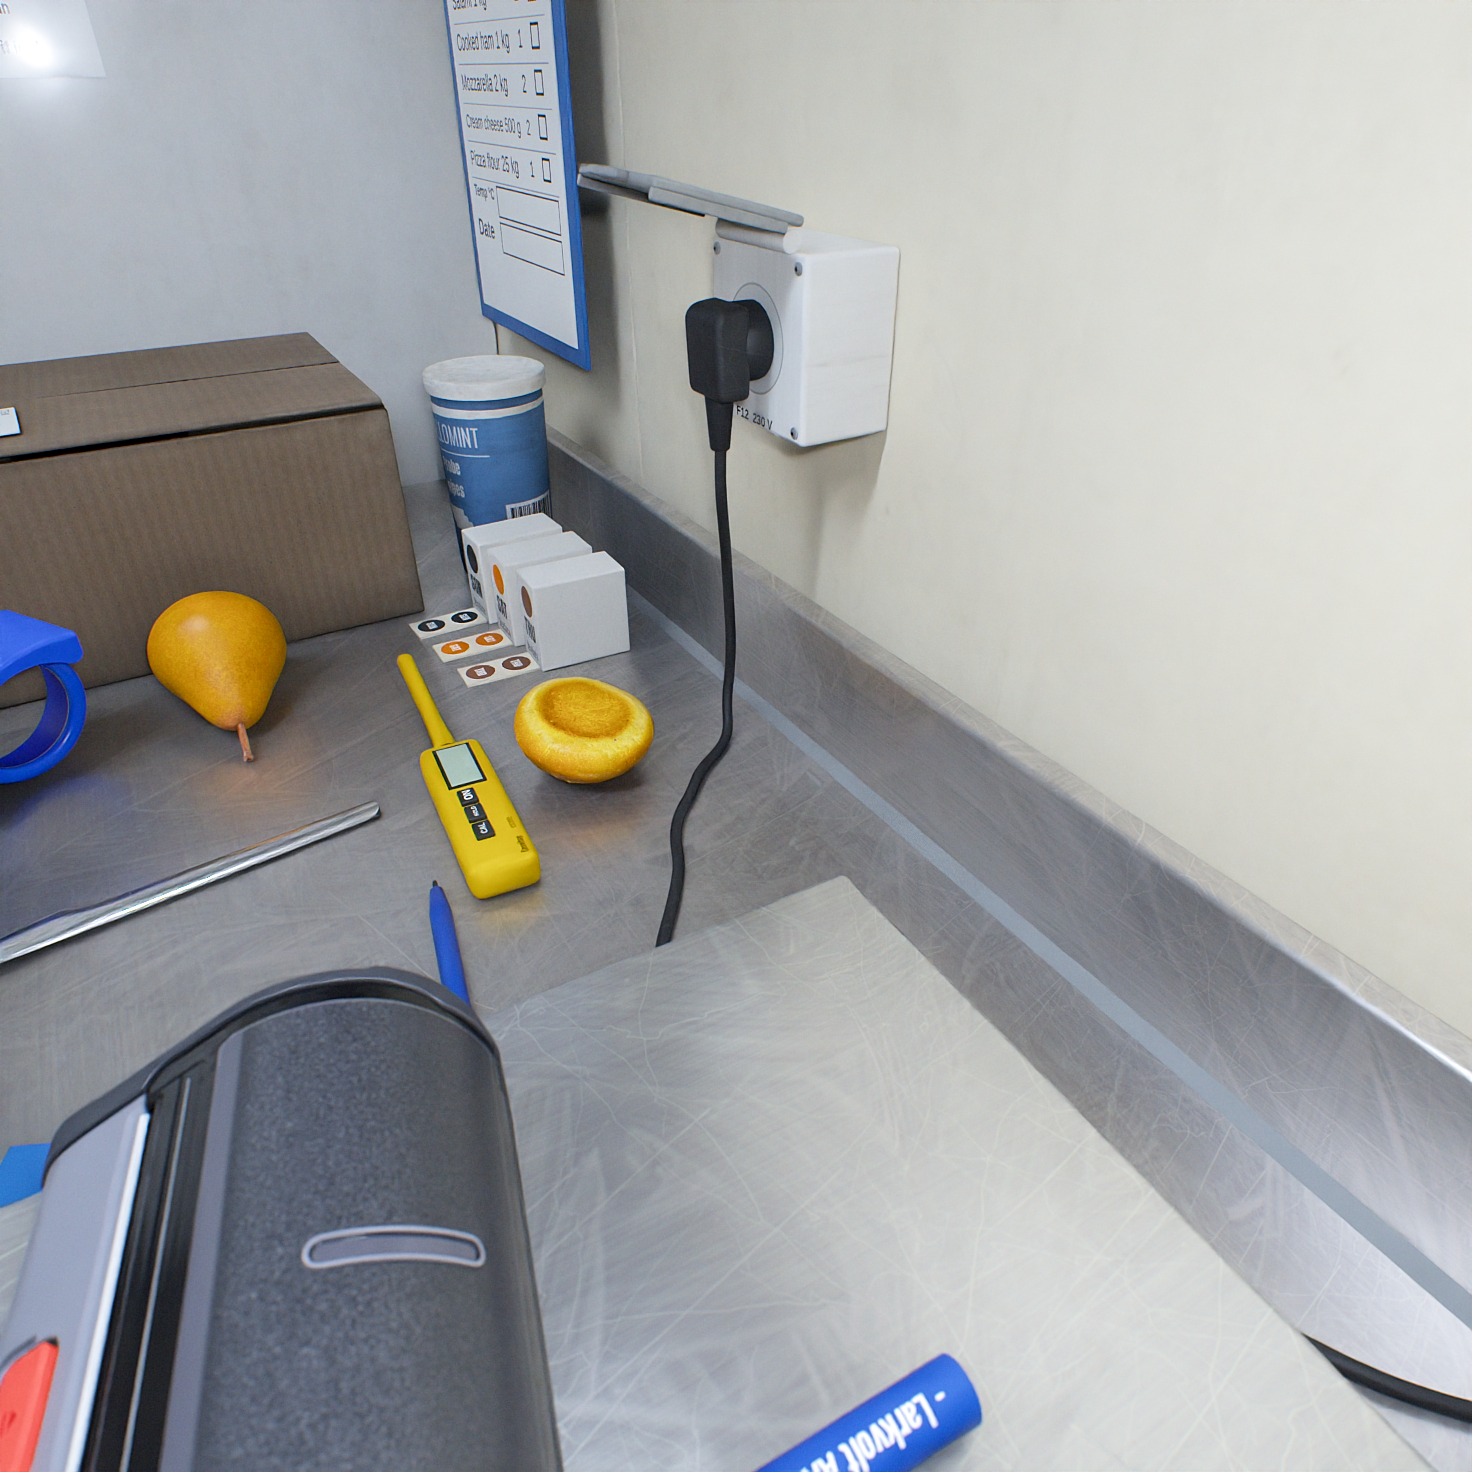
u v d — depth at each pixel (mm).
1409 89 276
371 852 514
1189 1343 228
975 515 470
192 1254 186
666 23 576
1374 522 316
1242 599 363
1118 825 401
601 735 541
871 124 458
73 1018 425
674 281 650
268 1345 167
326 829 519
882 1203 257
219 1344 169
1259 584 356
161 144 776
